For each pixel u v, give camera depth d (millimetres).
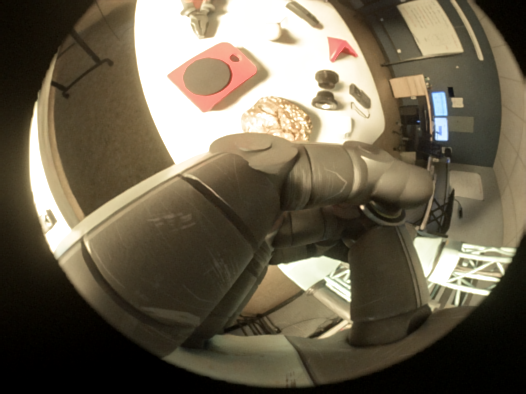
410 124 2393
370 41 1784
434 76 1479
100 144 336
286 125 186
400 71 2070
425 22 686
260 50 194
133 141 473
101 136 336
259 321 825
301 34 233
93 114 273
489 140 793
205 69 138
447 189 1550
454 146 1746
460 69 850
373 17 1551
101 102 298
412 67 1780
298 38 230
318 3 253
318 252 71
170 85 134
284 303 1162
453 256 78
